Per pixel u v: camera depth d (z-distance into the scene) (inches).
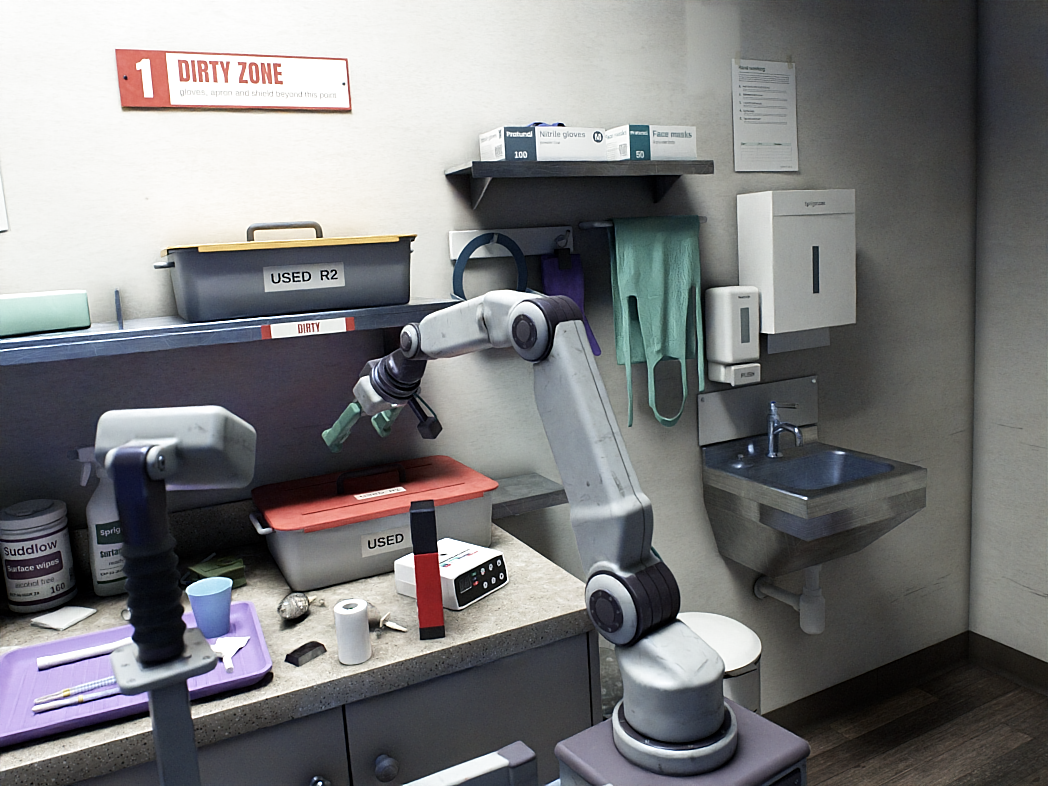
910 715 94.53
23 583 51.03
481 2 67.15
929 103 92.68
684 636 31.60
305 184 62.15
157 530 20.08
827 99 85.50
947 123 94.39
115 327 49.59
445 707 46.14
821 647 93.02
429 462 65.33
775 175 83.22
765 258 78.47
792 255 78.74
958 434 100.61
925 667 101.87
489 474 71.64
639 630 31.09
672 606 32.13
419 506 45.01
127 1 55.46
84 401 56.67
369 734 44.19
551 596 49.79
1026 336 94.44
